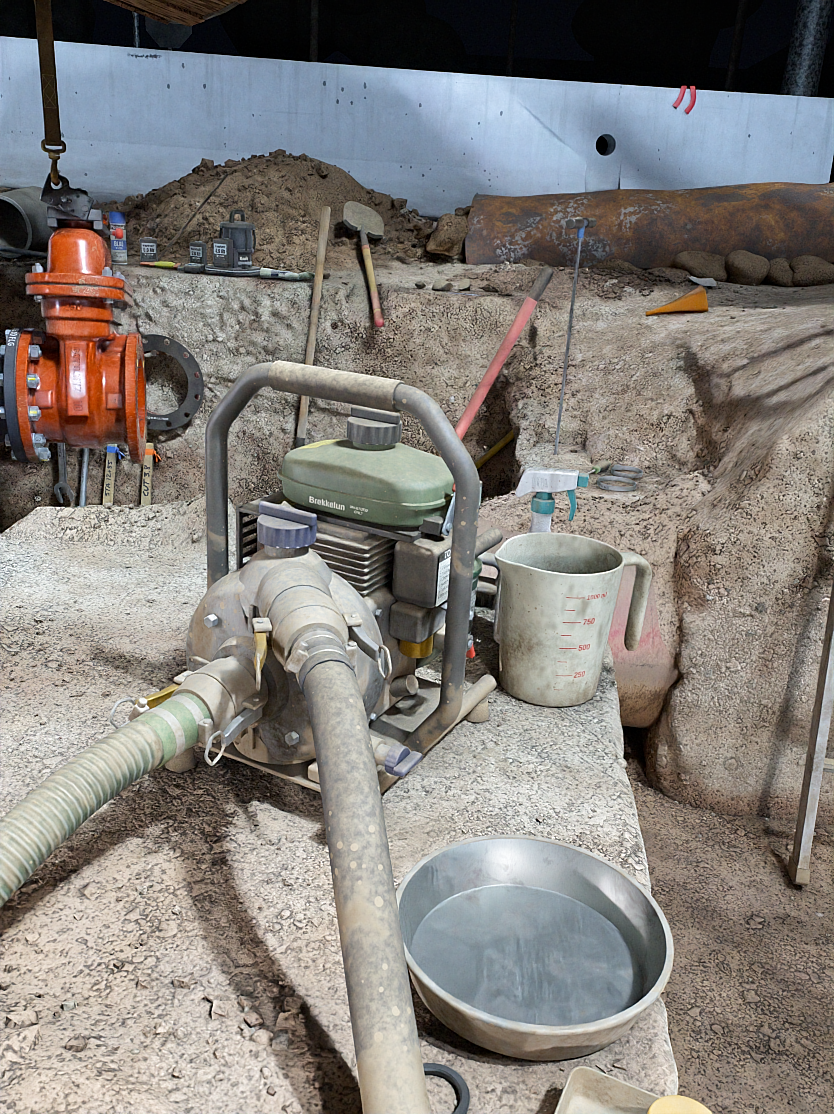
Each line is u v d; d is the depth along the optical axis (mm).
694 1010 2093
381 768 1058
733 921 2359
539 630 1258
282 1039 774
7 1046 710
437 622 1122
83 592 1557
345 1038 782
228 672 945
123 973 832
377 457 1077
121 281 2918
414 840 1020
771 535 2529
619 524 2884
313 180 5303
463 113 5614
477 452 4315
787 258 4597
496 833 1041
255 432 4349
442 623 1135
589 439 3604
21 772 1091
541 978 847
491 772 1148
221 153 5602
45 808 766
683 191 4773
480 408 4291
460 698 1055
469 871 945
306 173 5266
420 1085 660
